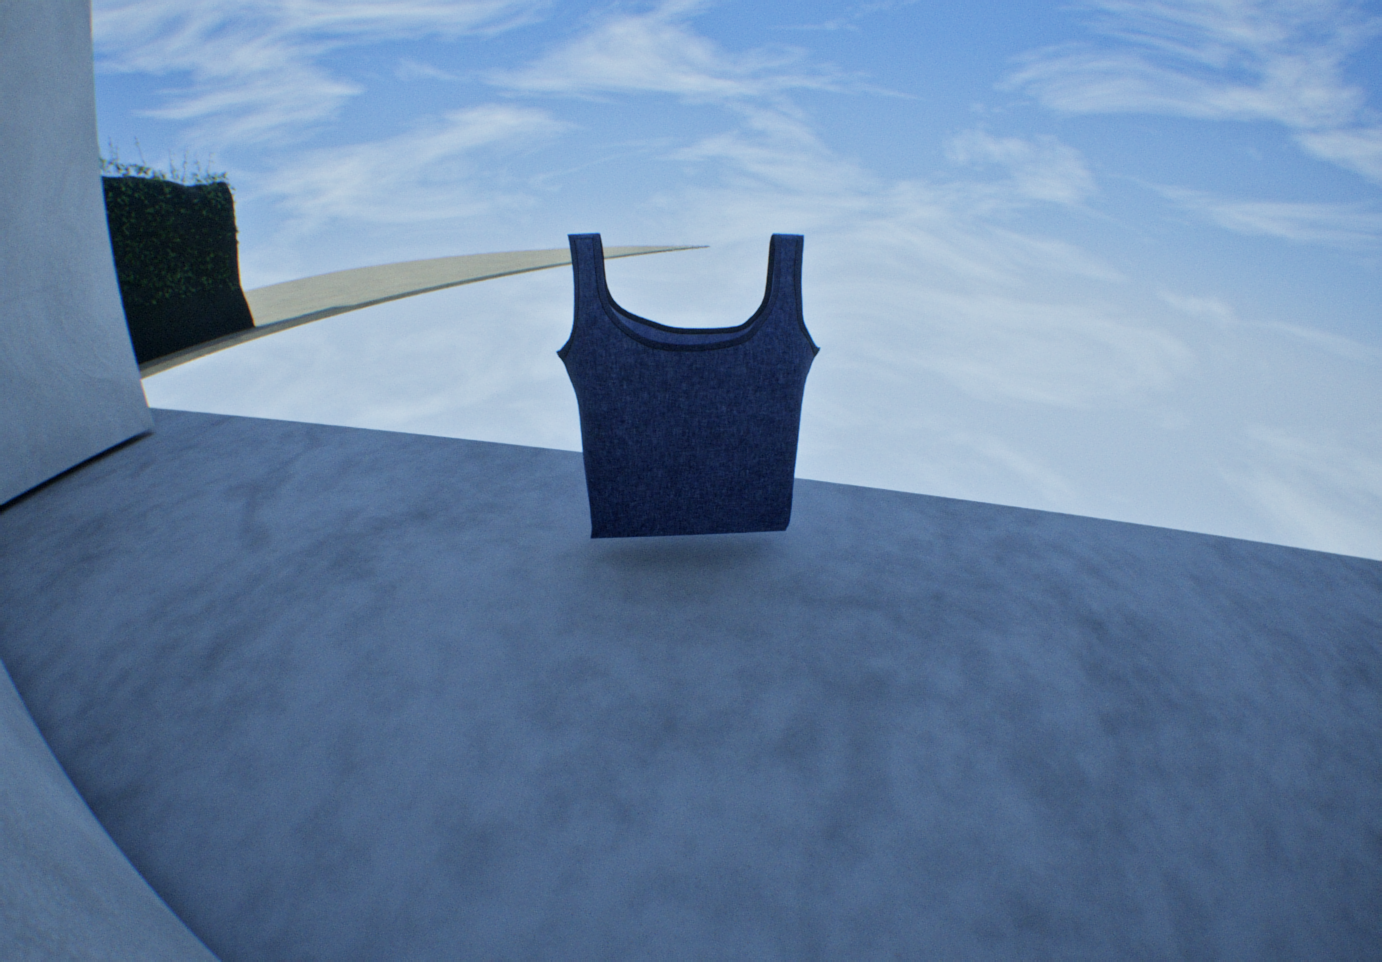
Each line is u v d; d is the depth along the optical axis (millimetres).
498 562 1102
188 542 1117
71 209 1269
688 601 996
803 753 687
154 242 3350
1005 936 419
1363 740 465
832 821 588
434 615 939
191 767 562
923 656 846
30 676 608
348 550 1124
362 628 892
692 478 975
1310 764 476
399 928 437
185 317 3846
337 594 977
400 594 990
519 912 478
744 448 951
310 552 1109
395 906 461
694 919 481
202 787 538
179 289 3721
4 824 140
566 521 1259
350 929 423
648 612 967
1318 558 982
